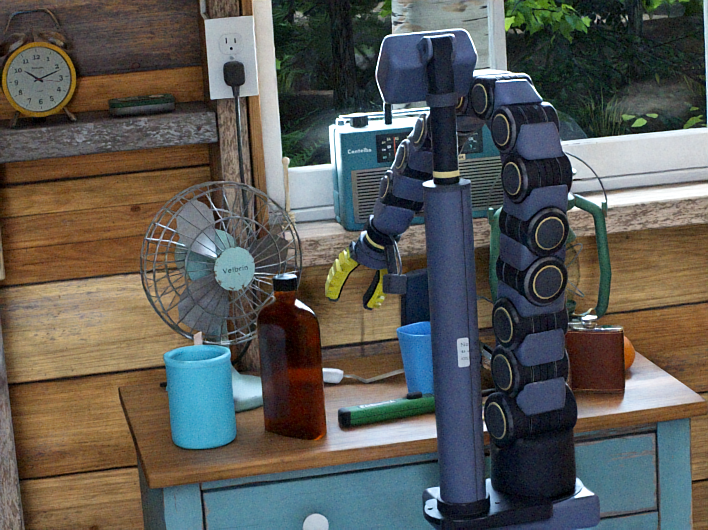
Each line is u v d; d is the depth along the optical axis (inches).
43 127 102.78
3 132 102.12
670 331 119.57
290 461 91.79
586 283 117.63
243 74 101.57
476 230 109.07
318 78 501.70
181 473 90.71
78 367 111.66
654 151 115.49
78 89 108.25
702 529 123.01
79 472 113.39
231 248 97.07
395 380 103.63
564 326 80.75
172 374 93.02
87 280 110.70
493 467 82.38
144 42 108.53
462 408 78.61
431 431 94.11
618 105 348.71
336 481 93.29
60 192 109.24
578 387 98.88
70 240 109.95
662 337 119.53
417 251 108.55
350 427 95.65
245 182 105.49
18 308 110.14
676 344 119.85
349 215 107.67
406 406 96.51
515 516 79.84
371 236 90.74
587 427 94.88
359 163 107.13
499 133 78.87
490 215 104.18
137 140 103.73
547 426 81.54
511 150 78.72
